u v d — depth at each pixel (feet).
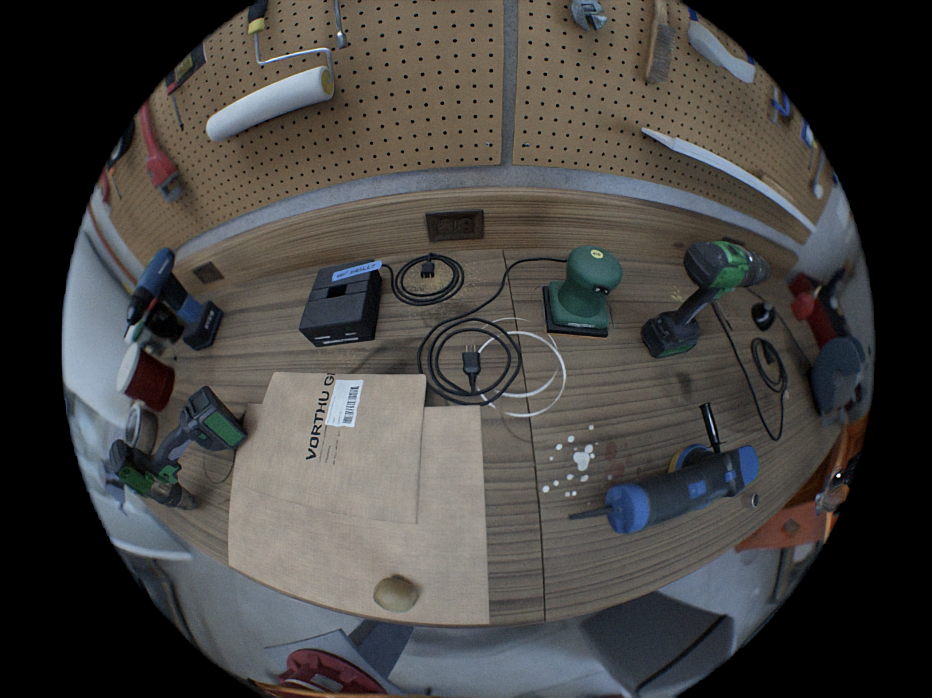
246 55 0.381
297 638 1.904
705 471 0.607
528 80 0.812
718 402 1.061
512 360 1.265
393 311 1.459
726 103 0.557
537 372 1.226
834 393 0.580
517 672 1.810
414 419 1.093
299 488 0.917
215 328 1.438
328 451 1.014
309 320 1.198
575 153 1.149
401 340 1.351
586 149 1.118
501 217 1.498
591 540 0.815
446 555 0.808
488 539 0.853
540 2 0.413
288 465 0.972
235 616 1.777
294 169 1.110
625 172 1.207
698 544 0.703
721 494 0.556
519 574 0.769
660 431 1.026
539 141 1.106
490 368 1.247
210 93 0.460
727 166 0.749
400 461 0.998
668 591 2.210
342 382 1.203
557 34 0.568
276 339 1.396
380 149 1.115
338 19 0.394
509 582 0.754
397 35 0.579
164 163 0.597
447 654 2.066
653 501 0.582
